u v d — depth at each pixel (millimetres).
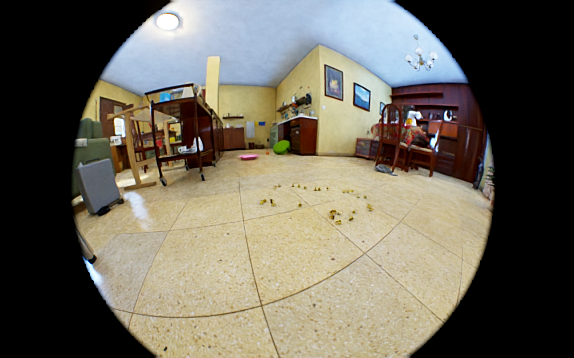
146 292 134
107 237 204
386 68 1866
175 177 1071
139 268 180
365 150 2596
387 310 136
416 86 1902
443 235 263
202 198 646
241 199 653
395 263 241
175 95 762
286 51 2049
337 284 227
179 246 304
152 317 92
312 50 1924
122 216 356
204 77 2763
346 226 435
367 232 389
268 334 132
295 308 183
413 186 857
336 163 1804
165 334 76
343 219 480
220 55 1925
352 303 176
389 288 181
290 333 135
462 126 1046
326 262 293
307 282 241
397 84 2361
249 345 109
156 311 109
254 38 1552
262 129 4787
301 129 2345
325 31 1290
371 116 2768
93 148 332
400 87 2396
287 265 290
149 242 280
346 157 2701
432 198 592
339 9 723
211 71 2045
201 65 2115
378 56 1562
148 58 1032
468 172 1105
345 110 2449
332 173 1209
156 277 182
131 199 540
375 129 1670
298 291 220
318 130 2454
